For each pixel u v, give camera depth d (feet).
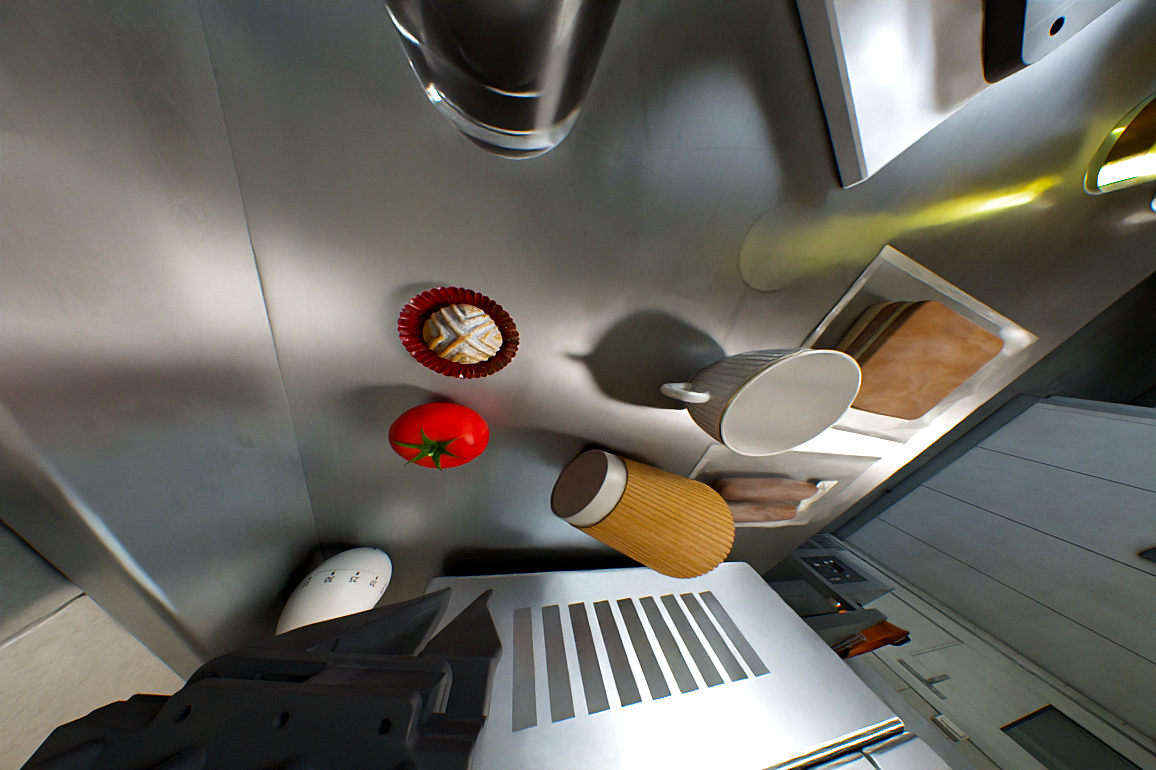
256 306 0.401
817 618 2.829
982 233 0.575
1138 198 0.597
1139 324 5.077
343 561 0.682
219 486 0.409
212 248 0.329
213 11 0.276
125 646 0.396
